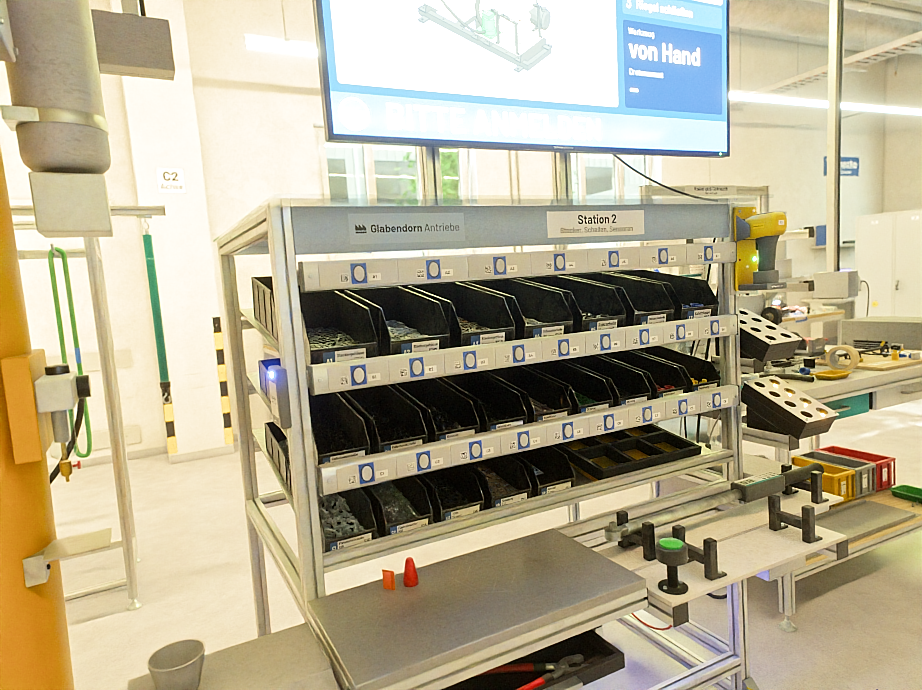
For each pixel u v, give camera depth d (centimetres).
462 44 145.3
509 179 714.9
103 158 124.1
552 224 145.4
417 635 108.9
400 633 109.9
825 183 977.0
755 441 177.1
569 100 160.1
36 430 107.5
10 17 115.2
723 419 181.1
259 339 597.4
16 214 256.3
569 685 111.3
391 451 129.4
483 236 137.2
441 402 159.2
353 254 645.9
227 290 185.9
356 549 128.5
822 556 241.7
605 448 176.7
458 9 144.3
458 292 168.2
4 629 107.5
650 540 140.8
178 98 513.3
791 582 234.0
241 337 188.6
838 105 331.7
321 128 625.1
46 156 117.8
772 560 138.7
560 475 161.8
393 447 133.8
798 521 147.2
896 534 263.5
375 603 120.7
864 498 294.9
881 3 480.3
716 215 170.2
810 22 658.3
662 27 172.8
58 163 119.0
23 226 303.5
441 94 143.6
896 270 697.7
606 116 165.9
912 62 993.0
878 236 710.1
